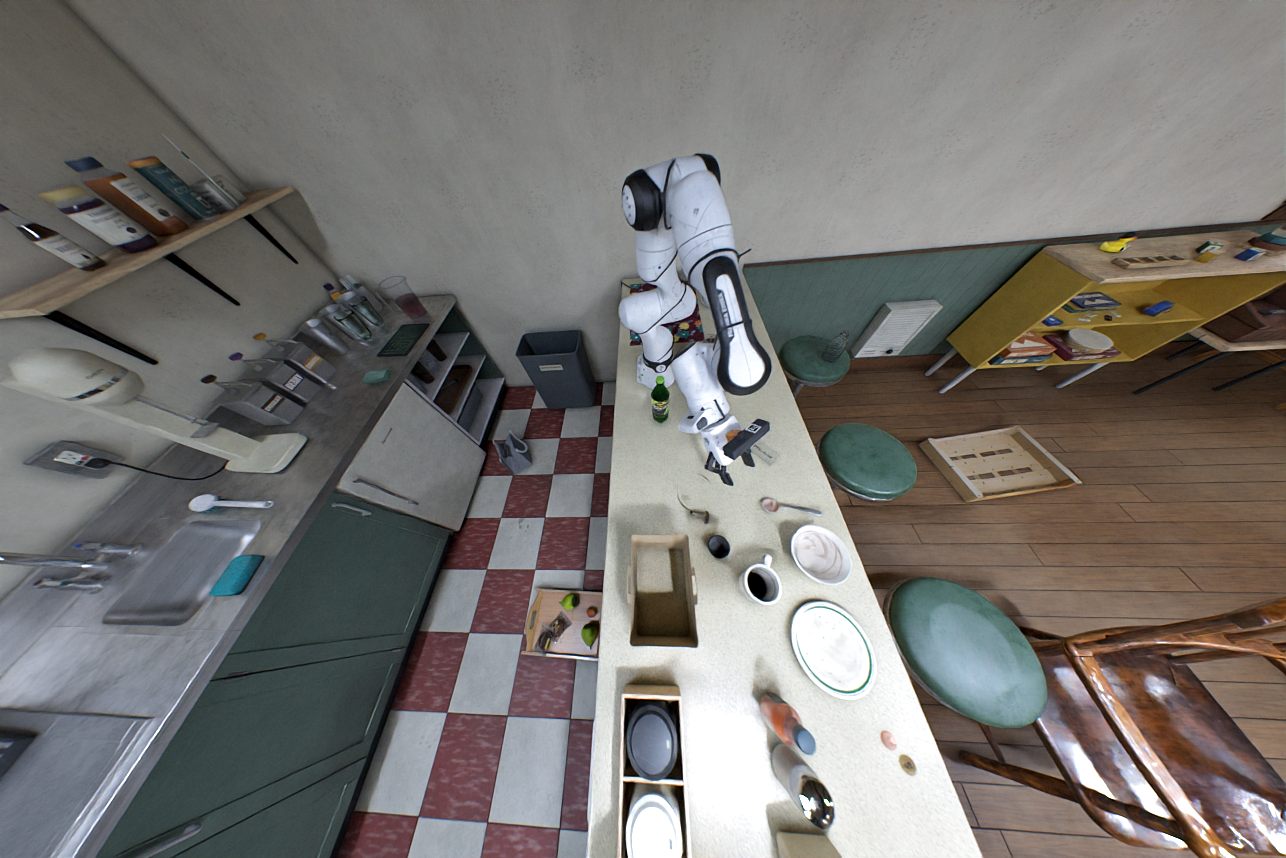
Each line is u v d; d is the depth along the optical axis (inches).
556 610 58.85
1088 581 53.88
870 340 75.18
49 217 34.24
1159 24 35.95
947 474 66.64
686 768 21.96
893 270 62.70
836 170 48.43
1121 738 27.48
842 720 22.65
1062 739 32.93
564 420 87.84
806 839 19.14
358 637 45.20
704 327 52.22
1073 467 66.01
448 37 37.51
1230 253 50.61
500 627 58.31
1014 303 62.29
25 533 32.26
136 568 35.88
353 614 44.60
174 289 43.04
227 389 42.66
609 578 29.98
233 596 32.82
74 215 32.65
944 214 53.64
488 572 64.59
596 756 22.75
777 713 20.43
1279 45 37.16
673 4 35.22
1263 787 29.89
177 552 38.21
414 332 60.49
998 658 30.42
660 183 20.89
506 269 63.68
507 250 60.22
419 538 57.44
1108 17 35.58
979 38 37.02
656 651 26.18
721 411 24.28
